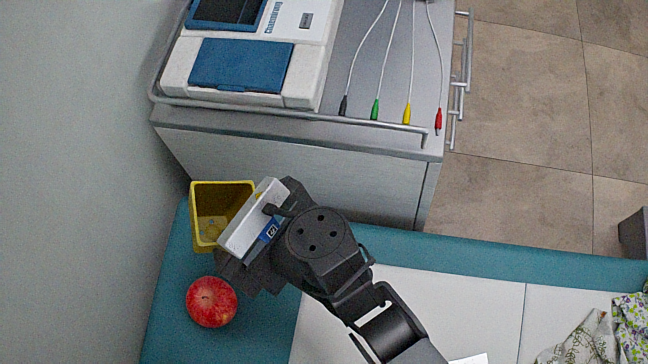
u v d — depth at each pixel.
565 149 1.663
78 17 0.584
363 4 0.804
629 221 1.453
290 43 0.706
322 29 0.713
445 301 0.811
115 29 0.682
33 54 0.510
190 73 0.699
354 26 0.787
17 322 0.530
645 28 1.864
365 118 0.720
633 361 0.714
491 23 1.889
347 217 0.989
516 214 1.586
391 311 0.488
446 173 1.655
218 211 0.729
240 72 0.692
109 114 0.714
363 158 0.738
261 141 0.746
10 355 0.512
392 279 0.831
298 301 0.827
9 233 0.511
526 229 1.564
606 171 1.621
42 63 0.531
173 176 0.980
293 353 0.793
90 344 0.716
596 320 0.769
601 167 1.628
